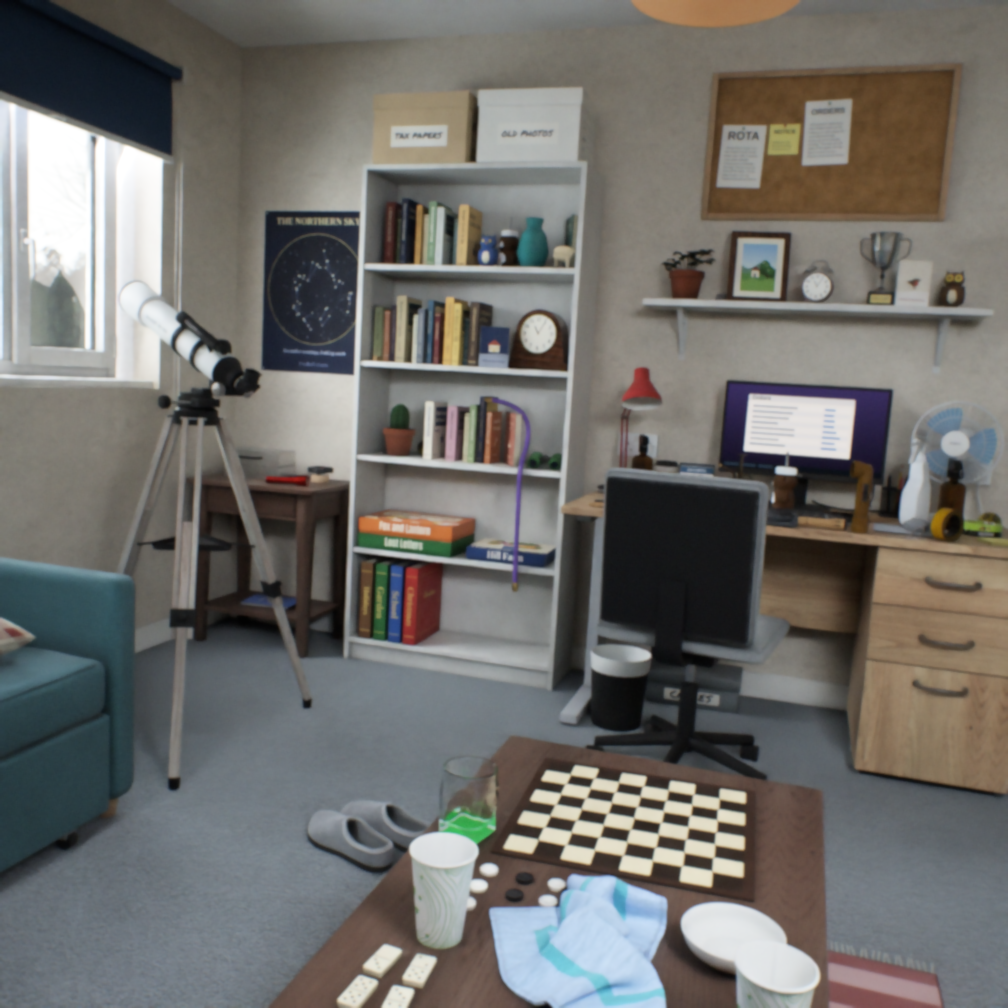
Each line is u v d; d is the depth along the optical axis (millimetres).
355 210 3817
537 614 3729
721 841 1404
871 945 1959
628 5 3238
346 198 3826
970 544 2667
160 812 2353
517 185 3574
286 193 3905
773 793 1592
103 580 2213
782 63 3275
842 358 3315
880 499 3325
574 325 3288
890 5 3111
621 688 3057
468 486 3762
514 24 3472
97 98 3146
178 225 3624
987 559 2645
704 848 1379
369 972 1048
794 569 3273
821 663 3445
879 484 3140
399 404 3637
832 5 3138
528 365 3446
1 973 1709
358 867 2144
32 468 3053
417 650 3605
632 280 3510
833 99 3226
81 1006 1634
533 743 1750
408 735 2951
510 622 3767
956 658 2697
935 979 1846
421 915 1104
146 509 2829
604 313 3554
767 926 1142
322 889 2048
